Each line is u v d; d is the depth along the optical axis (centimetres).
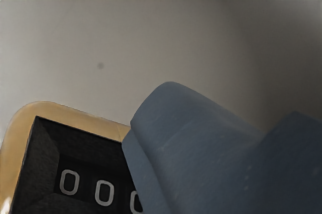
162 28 15.5
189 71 15.7
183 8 15.4
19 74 15.9
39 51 15.7
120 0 15.4
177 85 5.5
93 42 15.6
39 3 15.5
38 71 15.9
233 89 15.8
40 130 6.7
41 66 15.8
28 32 15.6
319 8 15.3
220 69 15.7
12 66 15.9
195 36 15.5
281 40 15.5
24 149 6.7
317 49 15.5
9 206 6.0
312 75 15.6
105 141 6.9
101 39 15.6
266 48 15.5
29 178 6.0
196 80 15.8
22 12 15.5
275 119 15.9
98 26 15.6
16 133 7.2
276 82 15.7
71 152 6.6
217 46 15.6
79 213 5.9
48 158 6.4
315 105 15.8
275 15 15.3
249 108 15.9
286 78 15.7
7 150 6.9
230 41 15.5
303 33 15.4
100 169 6.7
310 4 15.3
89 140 6.8
